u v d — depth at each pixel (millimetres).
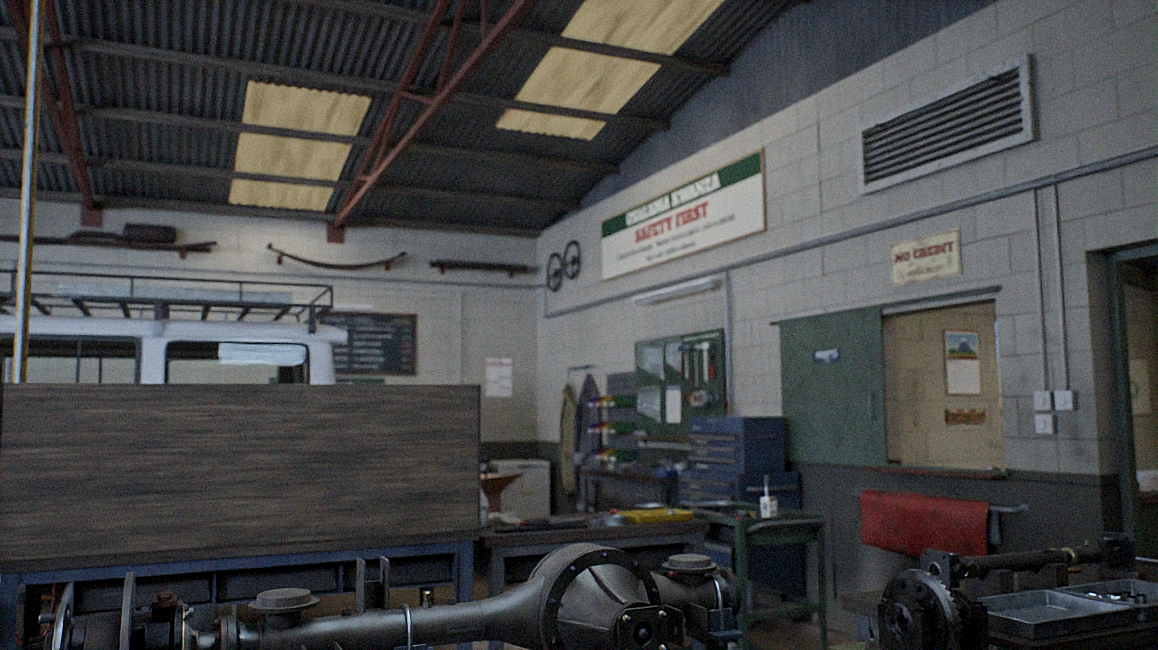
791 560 5743
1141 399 6867
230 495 3108
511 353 10112
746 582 3871
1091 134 4062
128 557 2962
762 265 6319
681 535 3944
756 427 5761
